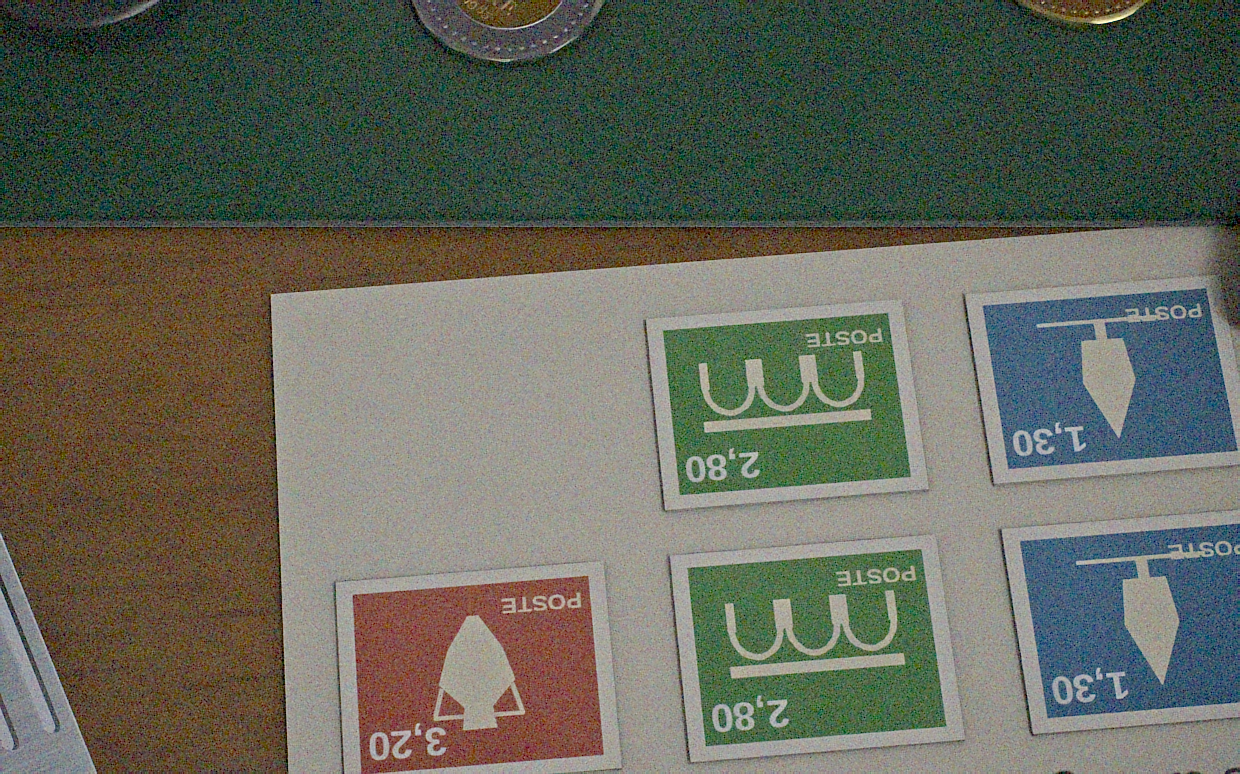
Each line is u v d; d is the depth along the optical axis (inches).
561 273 14.88
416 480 14.38
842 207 14.91
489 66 15.30
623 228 15.03
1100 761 13.72
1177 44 15.33
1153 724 13.78
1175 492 14.33
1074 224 14.94
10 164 15.05
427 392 14.59
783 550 14.17
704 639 13.97
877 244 14.98
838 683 13.87
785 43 15.35
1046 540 14.19
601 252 14.97
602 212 14.91
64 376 14.67
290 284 14.90
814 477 14.34
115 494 14.39
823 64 15.29
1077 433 14.44
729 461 14.38
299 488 14.36
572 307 14.79
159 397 14.62
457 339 14.72
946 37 15.36
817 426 14.46
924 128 15.11
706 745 13.74
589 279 14.86
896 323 14.71
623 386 14.60
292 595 14.11
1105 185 14.96
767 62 15.30
